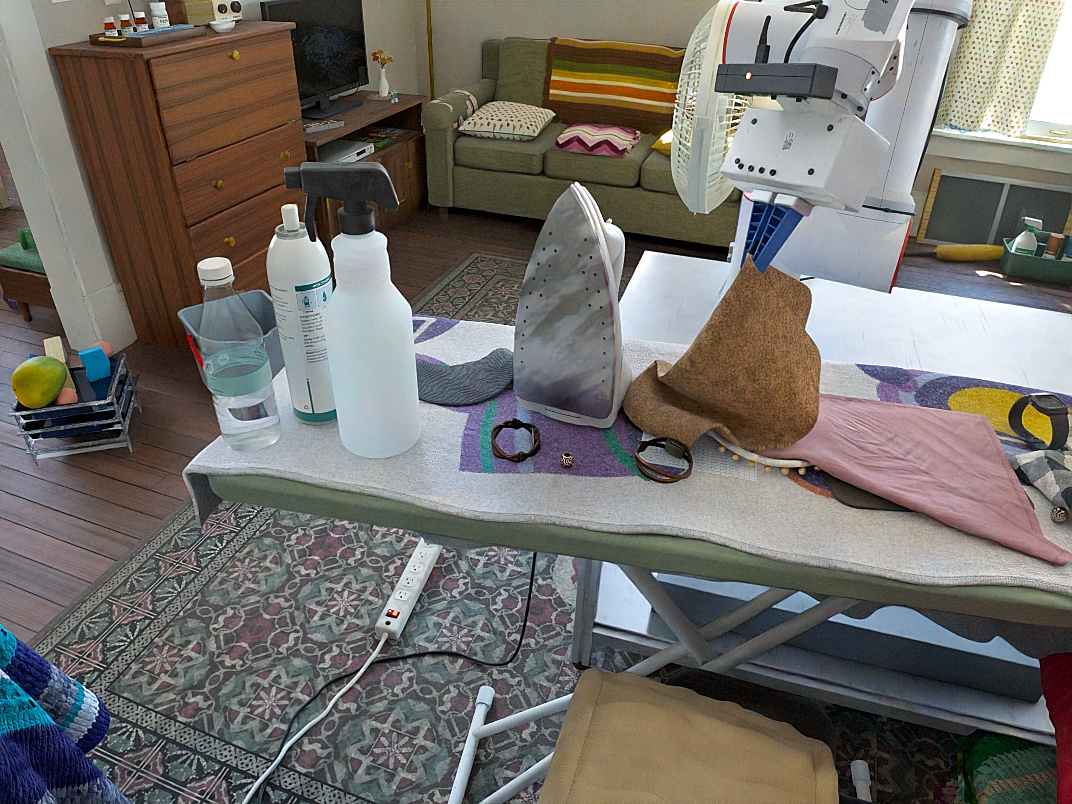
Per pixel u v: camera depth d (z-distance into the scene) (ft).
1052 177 11.599
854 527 2.317
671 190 11.094
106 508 6.572
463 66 14.024
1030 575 2.143
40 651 5.245
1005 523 2.316
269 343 7.687
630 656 5.368
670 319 4.107
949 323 4.154
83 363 7.544
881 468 2.538
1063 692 2.325
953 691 4.579
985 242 12.187
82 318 8.539
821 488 2.474
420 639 5.456
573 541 2.294
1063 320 4.231
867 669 4.719
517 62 12.588
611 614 5.074
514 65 12.635
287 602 5.713
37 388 6.525
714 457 2.603
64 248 8.008
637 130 12.277
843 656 4.771
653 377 2.853
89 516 6.479
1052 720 2.366
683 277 4.585
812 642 4.787
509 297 10.291
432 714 4.941
